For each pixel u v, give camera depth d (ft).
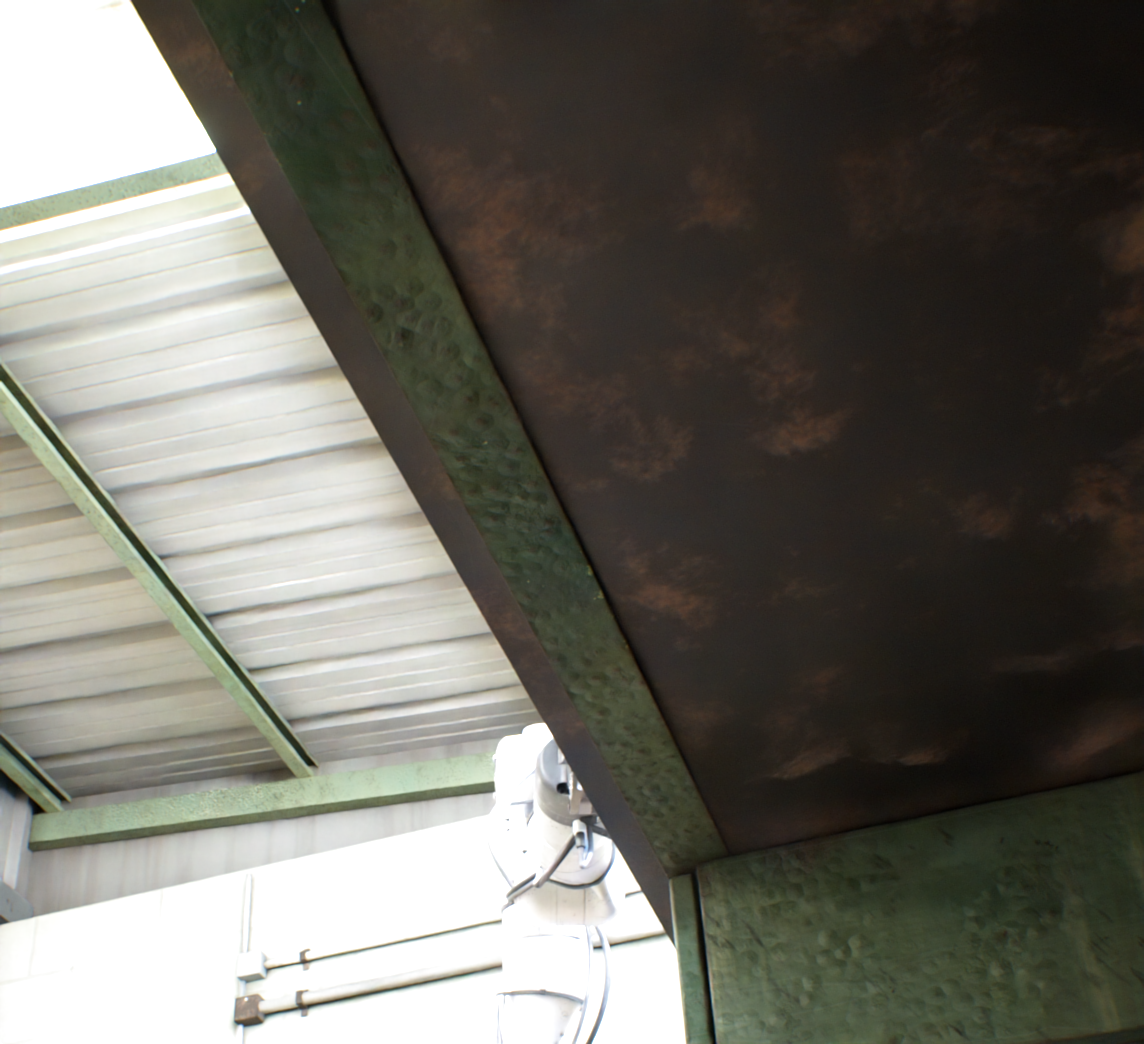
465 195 2.184
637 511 2.643
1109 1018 2.995
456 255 2.256
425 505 2.620
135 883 17.592
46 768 18.047
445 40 2.020
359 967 15.576
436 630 15.634
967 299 2.341
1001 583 2.802
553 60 2.043
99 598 15.618
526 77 2.059
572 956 6.294
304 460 14.035
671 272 2.288
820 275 2.300
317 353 12.961
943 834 3.275
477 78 2.058
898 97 2.098
